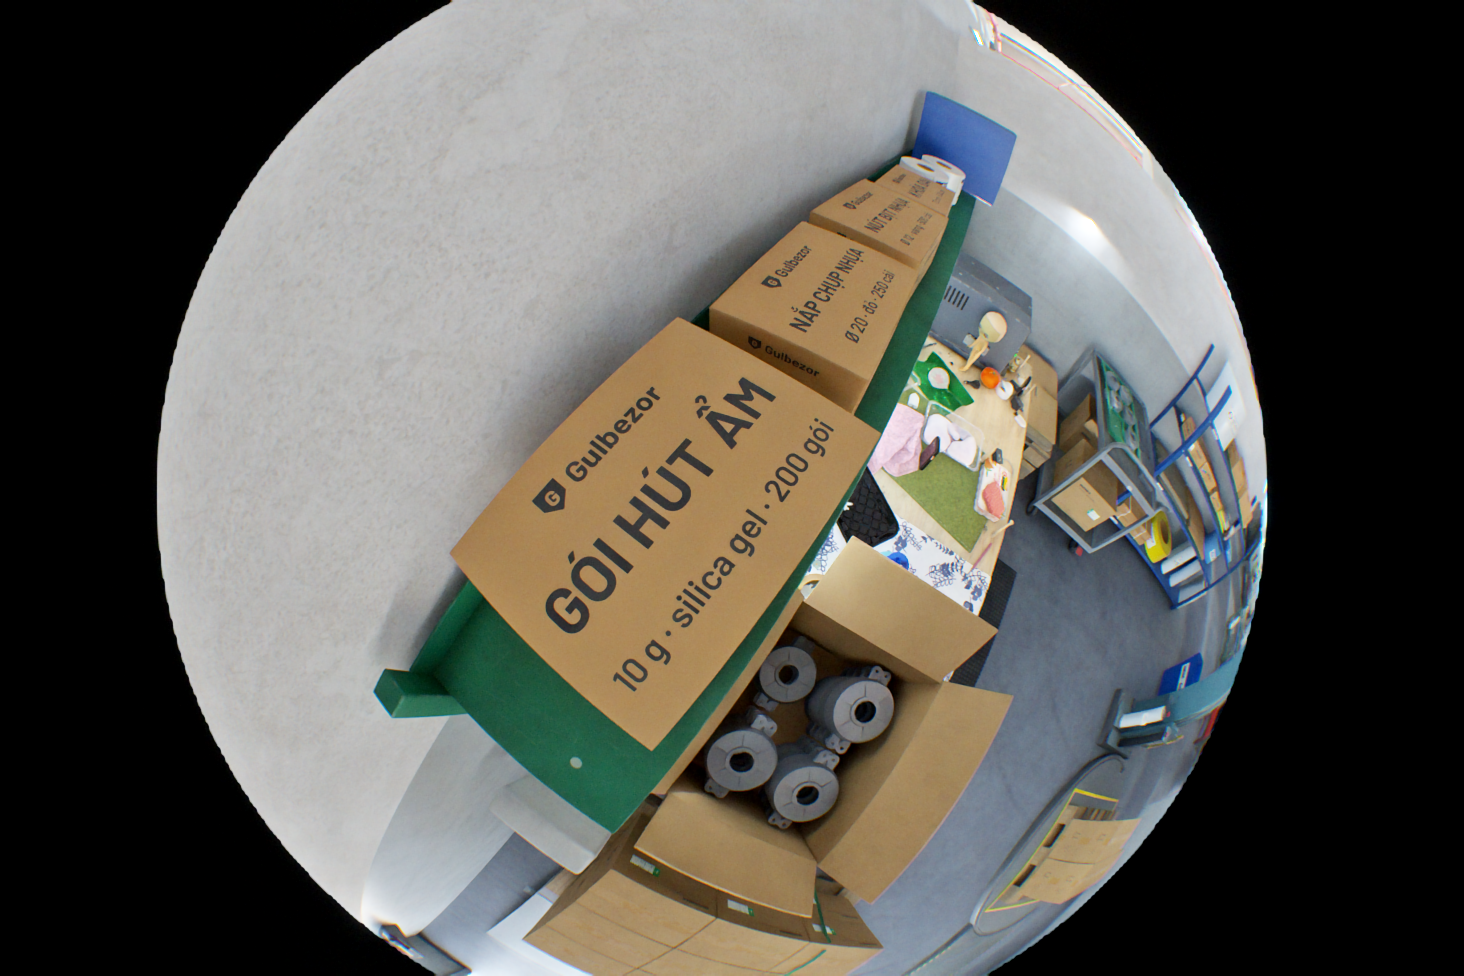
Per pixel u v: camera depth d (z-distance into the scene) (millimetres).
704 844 417
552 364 324
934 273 573
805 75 291
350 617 222
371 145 72
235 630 89
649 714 213
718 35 168
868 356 340
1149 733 838
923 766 462
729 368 307
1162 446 1365
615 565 249
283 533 141
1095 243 1029
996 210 1411
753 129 319
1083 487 1530
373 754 278
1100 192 711
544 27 78
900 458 1110
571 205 231
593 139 198
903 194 522
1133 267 879
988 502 1040
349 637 224
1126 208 606
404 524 254
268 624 130
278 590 141
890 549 1039
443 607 341
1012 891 770
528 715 322
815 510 262
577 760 307
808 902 335
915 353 490
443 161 124
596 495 267
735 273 508
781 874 393
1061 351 1781
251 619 110
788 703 816
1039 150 845
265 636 125
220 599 74
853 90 390
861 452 279
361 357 159
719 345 317
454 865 723
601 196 247
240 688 78
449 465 275
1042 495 1741
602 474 273
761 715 640
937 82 660
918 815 395
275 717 121
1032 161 951
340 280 117
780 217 510
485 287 217
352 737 239
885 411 450
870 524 1061
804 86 309
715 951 574
